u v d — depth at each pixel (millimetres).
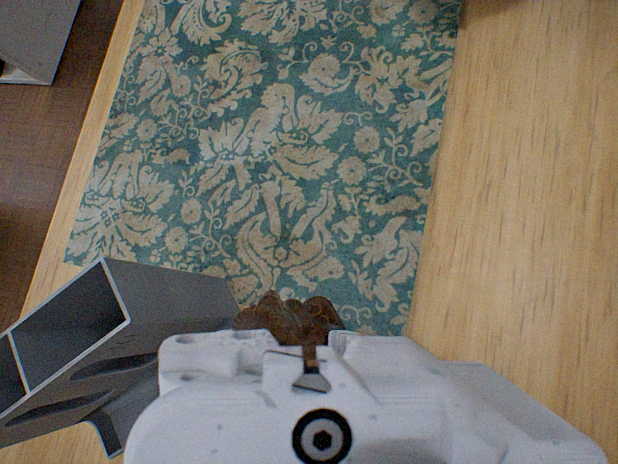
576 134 187
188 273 186
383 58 222
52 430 187
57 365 151
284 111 233
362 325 194
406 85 215
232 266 221
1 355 154
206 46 262
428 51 215
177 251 233
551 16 203
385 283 195
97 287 151
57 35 1385
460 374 75
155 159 253
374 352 63
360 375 54
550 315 174
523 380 172
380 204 204
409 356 62
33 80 1386
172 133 254
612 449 158
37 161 1344
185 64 264
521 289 180
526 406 62
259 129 236
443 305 188
